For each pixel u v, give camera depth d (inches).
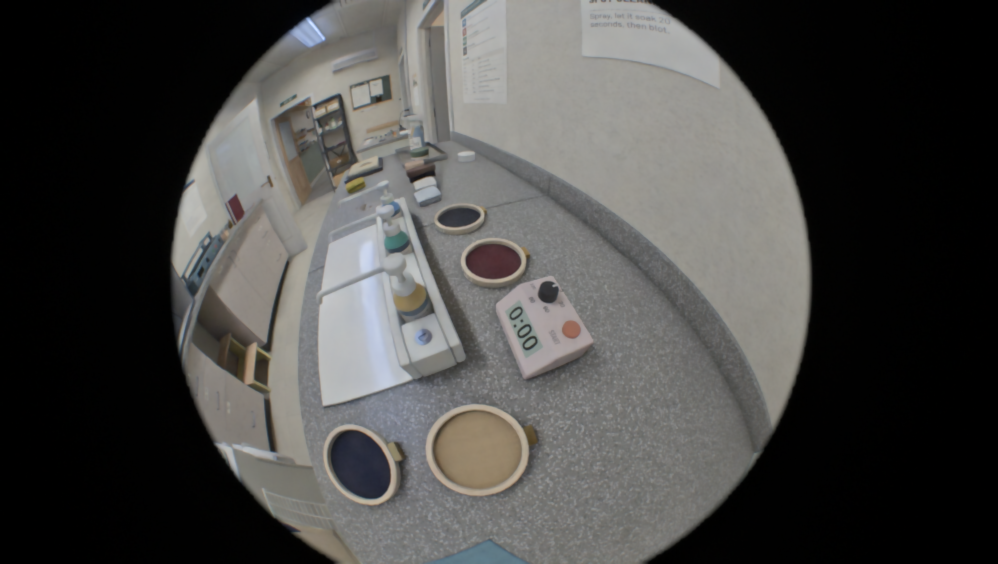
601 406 8.34
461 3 12.52
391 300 10.29
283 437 24.87
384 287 10.87
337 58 51.23
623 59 6.72
